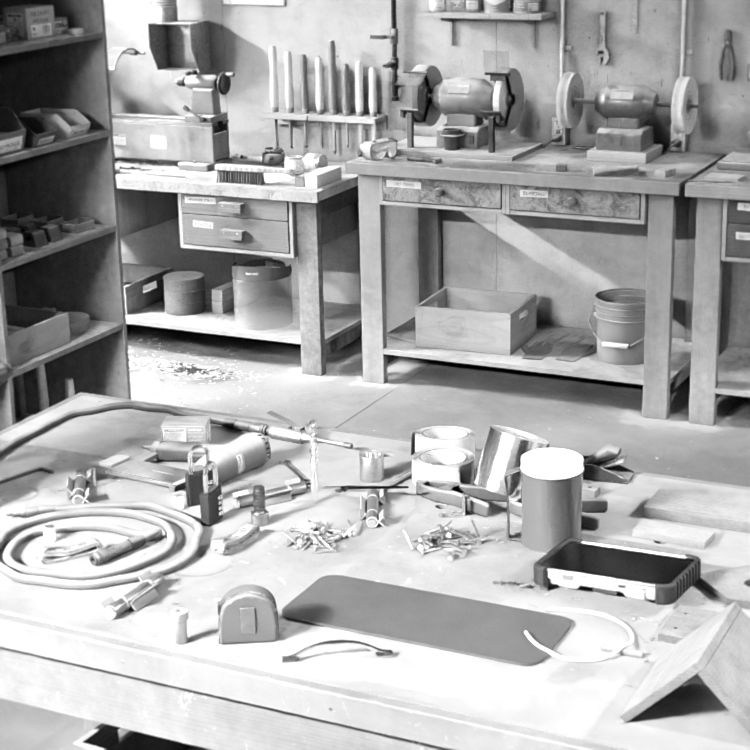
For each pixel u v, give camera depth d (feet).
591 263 20.908
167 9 22.026
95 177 17.405
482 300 21.082
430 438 9.707
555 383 20.450
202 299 22.265
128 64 23.153
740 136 19.616
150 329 23.259
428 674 7.246
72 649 7.711
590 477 9.457
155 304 22.781
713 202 18.051
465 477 9.362
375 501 9.052
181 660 7.435
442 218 21.659
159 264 23.878
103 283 17.750
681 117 18.857
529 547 8.539
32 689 8.280
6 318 17.379
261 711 7.658
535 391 20.160
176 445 9.836
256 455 9.659
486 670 7.270
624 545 8.556
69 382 17.450
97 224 17.543
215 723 7.804
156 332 23.098
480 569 8.307
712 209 18.078
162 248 23.775
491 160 19.632
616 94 19.259
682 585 7.804
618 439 18.430
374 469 9.475
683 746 6.612
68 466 9.874
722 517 8.729
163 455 9.852
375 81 21.283
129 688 7.985
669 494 9.061
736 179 18.024
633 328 19.395
